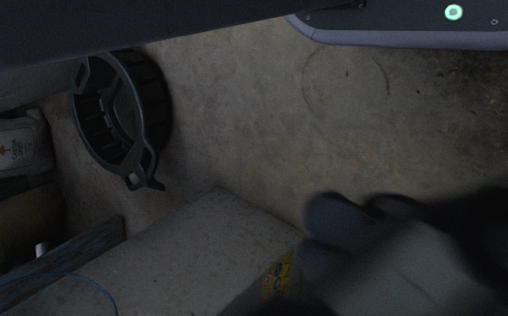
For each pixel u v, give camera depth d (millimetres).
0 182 2311
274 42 1050
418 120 840
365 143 930
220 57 1193
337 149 984
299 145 1059
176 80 1352
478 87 754
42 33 281
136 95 1257
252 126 1159
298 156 1068
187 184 1421
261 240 1072
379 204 86
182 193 1451
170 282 934
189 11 378
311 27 695
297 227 1117
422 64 813
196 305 877
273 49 1056
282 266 1036
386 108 881
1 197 2330
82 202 2048
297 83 1026
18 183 2388
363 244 51
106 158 1498
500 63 723
